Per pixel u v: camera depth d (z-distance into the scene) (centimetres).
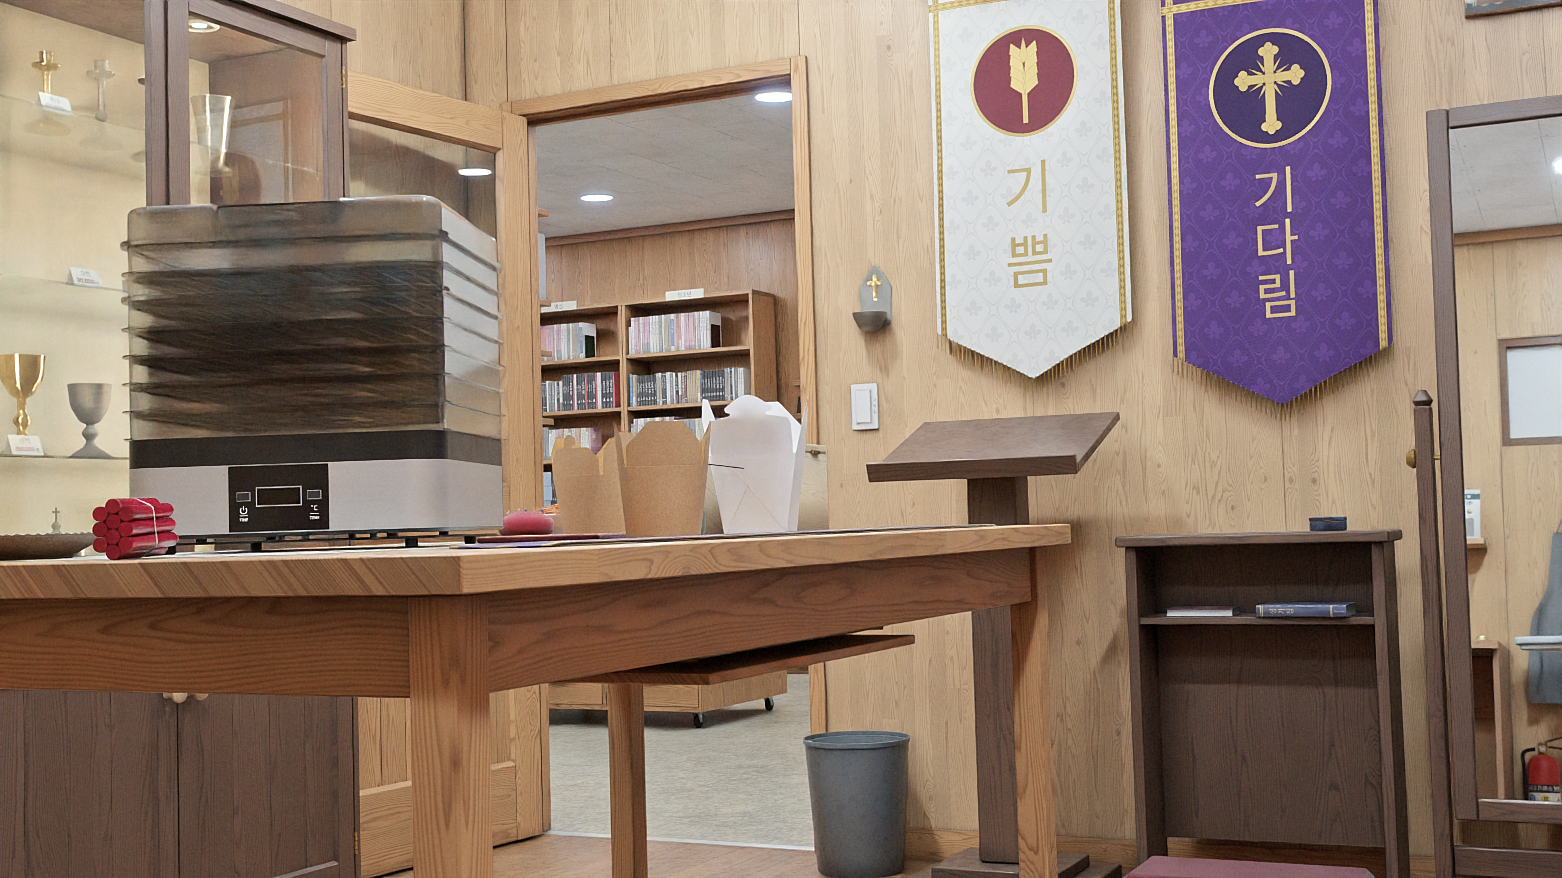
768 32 479.6
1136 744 396.8
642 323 1077.5
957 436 424.6
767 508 232.5
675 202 1029.1
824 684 464.2
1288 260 412.0
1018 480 409.9
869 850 430.0
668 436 206.5
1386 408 405.0
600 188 979.7
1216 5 421.1
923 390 455.9
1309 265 409.0
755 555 169.8
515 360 502.8
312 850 387.4
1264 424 417.1
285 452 175.5
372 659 136.3
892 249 461.1
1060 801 436.0
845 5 469.6
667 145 873.6
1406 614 401.5
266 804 375.4
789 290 1065.6
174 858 350.4
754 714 804.4
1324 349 406.7
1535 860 360.2
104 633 149.0
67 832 328.4
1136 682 397.3
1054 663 437.9
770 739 710.5
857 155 466.5
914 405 456.8
